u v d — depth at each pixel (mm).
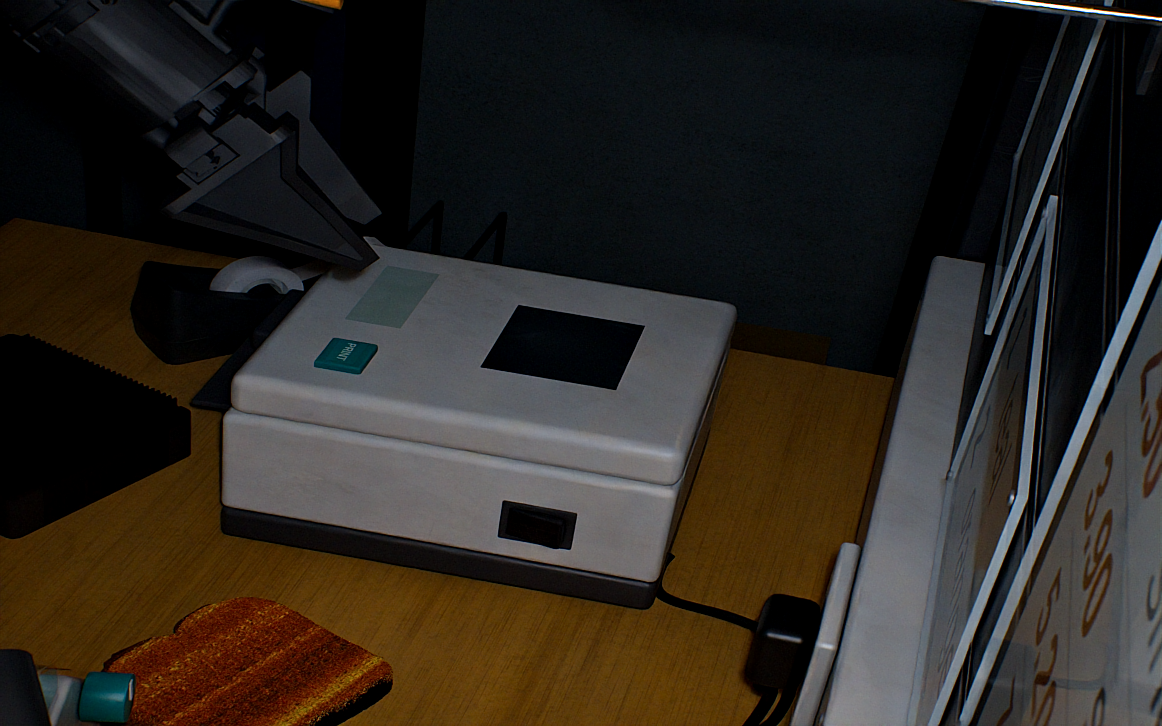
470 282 1012
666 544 912
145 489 1006
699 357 960
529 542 921
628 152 2206
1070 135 709
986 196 1039
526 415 888
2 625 890
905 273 2189
